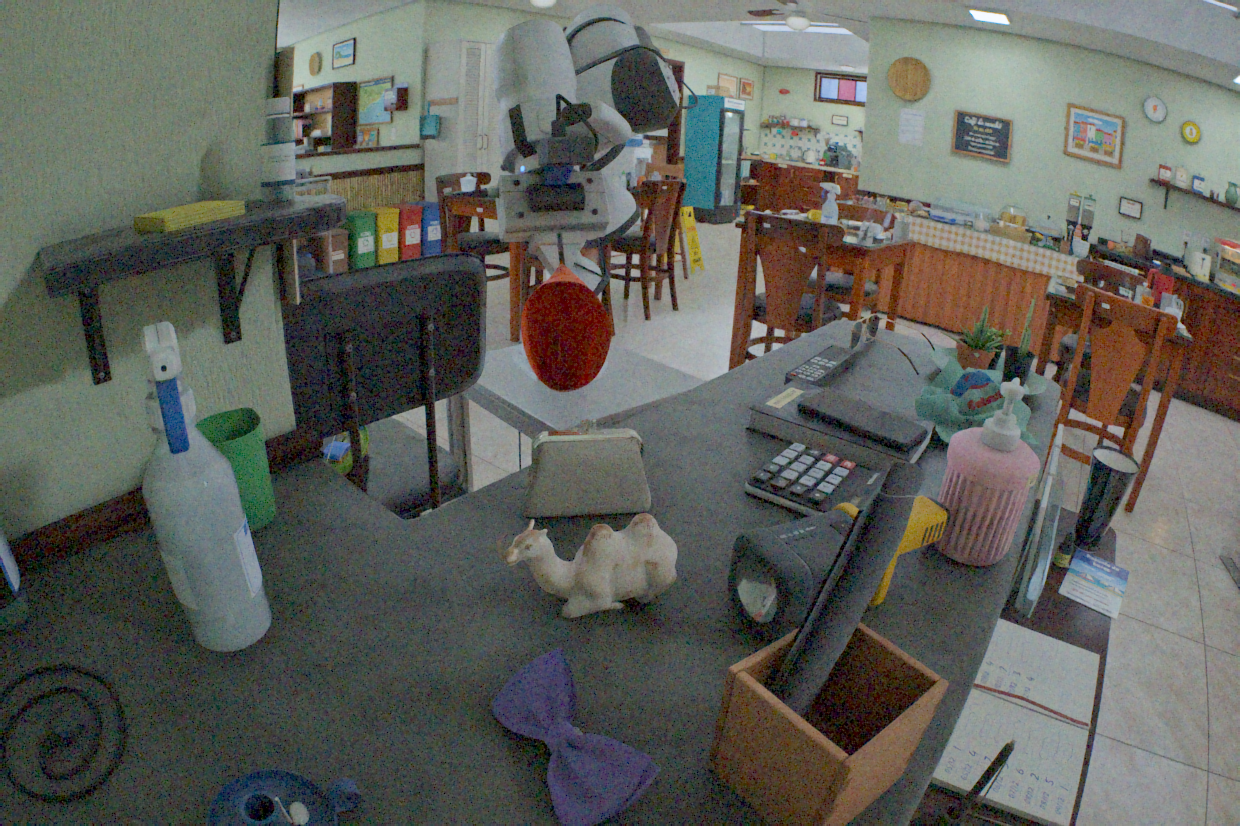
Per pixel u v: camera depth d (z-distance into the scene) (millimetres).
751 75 9310
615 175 1237
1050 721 537
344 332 832
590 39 821
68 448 467
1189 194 3470
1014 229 4142
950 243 4304
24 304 399
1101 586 754
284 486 622
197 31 449
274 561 511
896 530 327
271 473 650
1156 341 1803
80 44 360
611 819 325
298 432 680
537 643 459
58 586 420
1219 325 3242
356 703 385
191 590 375
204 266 546
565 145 554
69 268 322
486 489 650
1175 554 1923
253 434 524
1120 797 1033
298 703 376
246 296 594
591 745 342
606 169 1206
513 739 375
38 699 305
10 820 210
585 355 613
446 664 430
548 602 502
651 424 807
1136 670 1410
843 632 337
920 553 575
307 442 680
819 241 2523
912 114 4806
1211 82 3041
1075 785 455
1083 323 2000
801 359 1062
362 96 5836
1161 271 2274
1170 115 3391
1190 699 1257
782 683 336
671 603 508
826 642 333
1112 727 1239
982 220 4140
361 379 887
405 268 886
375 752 351
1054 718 542
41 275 407
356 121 6037
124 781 277
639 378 1412
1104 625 680
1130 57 3420
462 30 5370
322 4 4656
